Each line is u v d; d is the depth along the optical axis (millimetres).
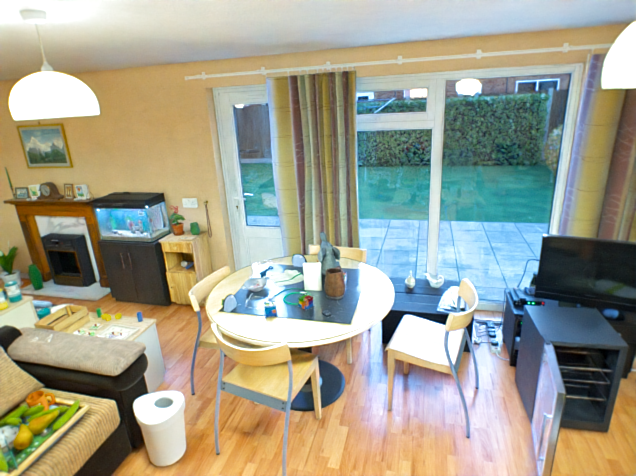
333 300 2429
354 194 3311
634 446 2202
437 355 2357
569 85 2939
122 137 3930
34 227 4563
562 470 2092
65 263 4655
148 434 2157
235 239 4122
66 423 1919
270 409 2631
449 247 5176
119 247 3936
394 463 2193
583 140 2773
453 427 2405
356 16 1910
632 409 2453
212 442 2398
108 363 2136
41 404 1988
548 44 2768
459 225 5995
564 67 2894
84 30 1853
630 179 2734
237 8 1608
